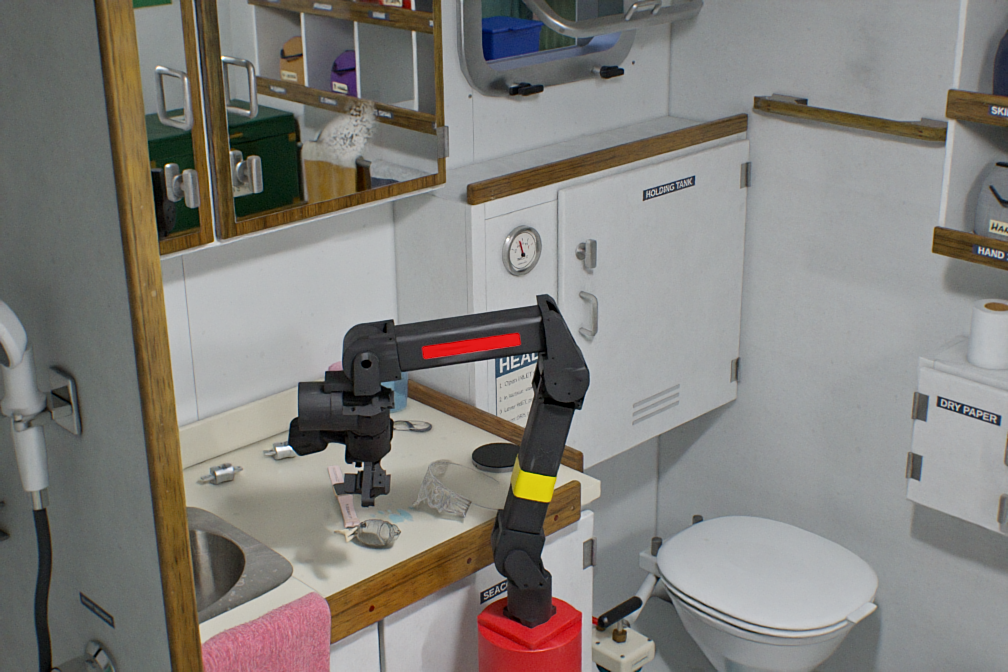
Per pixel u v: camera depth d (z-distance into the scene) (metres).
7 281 1.395
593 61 2.701
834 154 2.650
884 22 2.502
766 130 2.749
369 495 1.817
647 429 2.769
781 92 2.701
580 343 2.559
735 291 2.860
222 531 2.074
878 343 2.688
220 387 2.297
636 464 3.153
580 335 2.553
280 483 2.220
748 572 2.671
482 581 2.076
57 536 1.473
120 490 1.329
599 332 2.589
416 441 2.356
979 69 2.248
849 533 2.859
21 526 1.542
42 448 1.340
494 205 2.340
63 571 1.486
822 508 2.894
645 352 2.702
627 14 2.421
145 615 1.362
